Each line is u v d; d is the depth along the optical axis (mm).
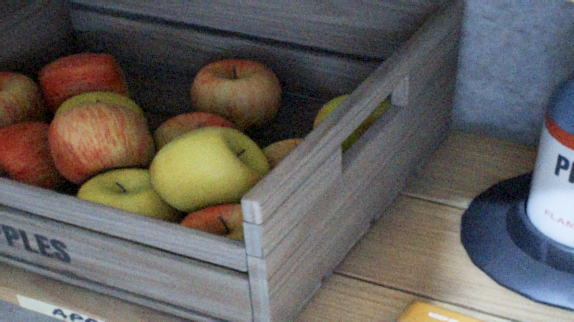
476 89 853
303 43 832
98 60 823
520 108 848
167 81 915
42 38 906
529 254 703
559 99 632
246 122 817
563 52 790
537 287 683
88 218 629
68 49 945
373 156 688
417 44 690
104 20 913
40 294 700
